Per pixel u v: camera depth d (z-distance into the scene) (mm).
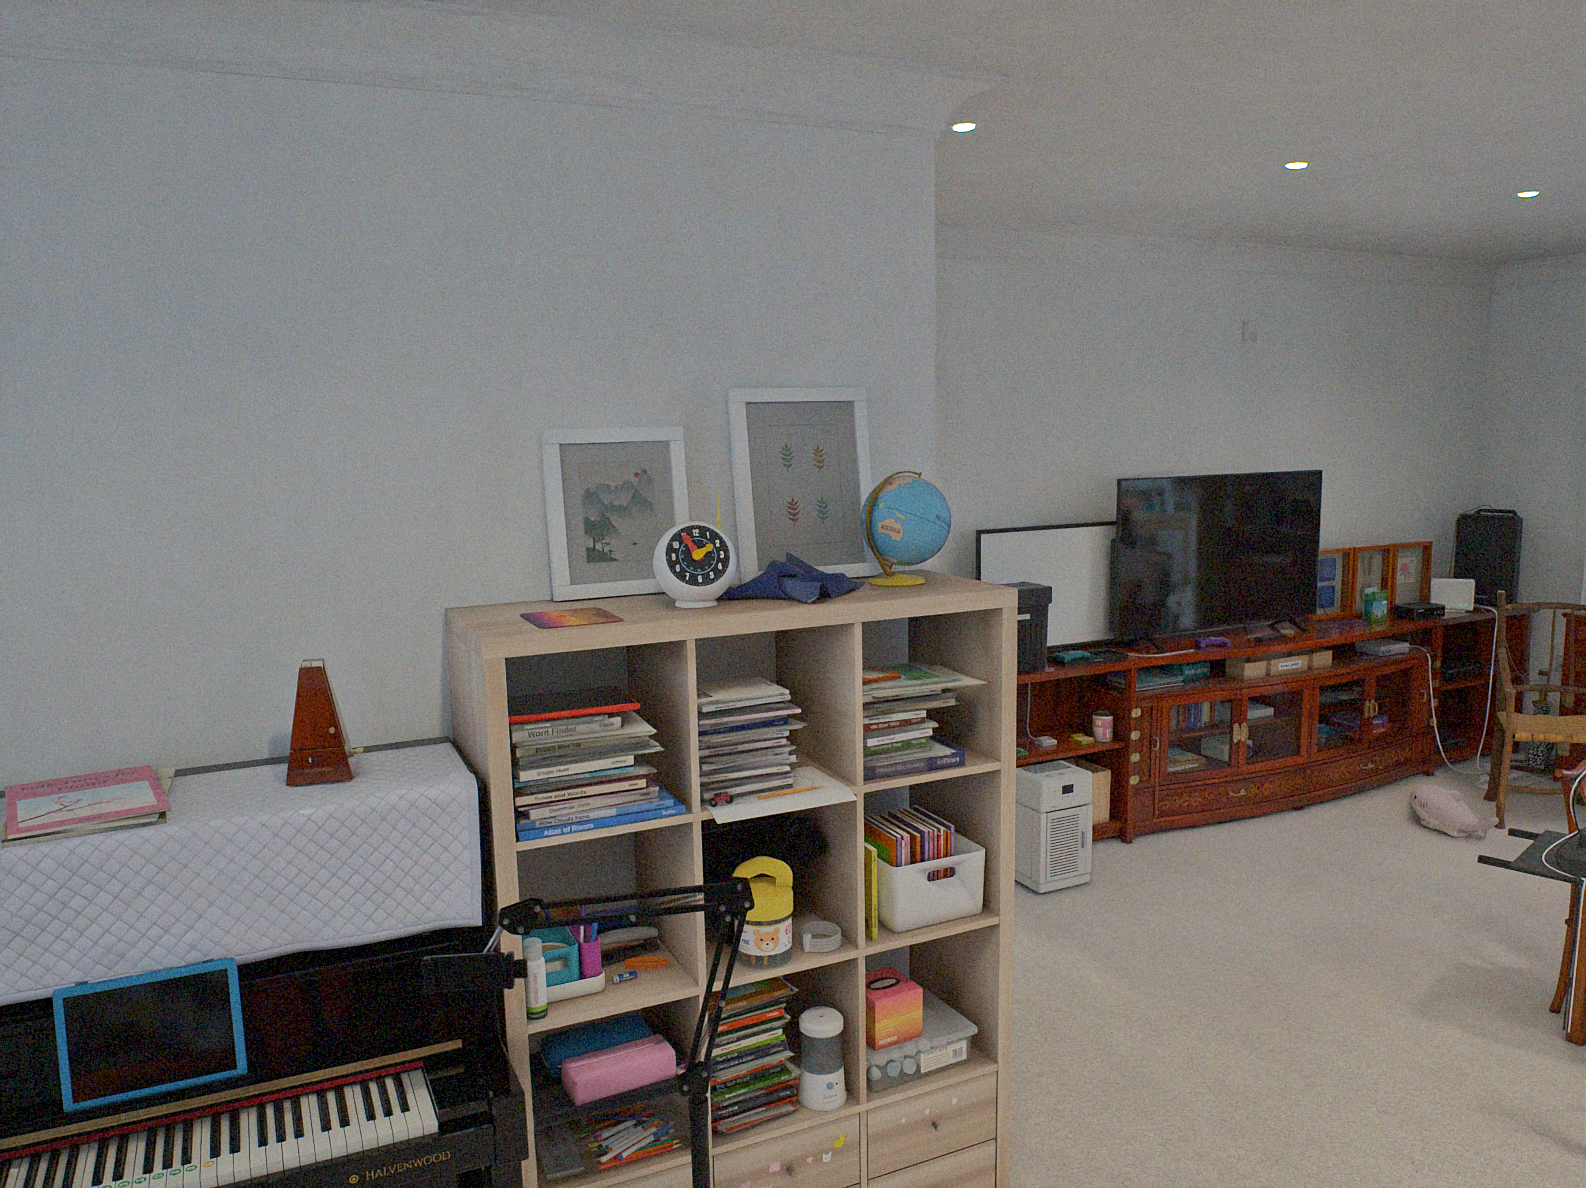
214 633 2210
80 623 2110
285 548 2245
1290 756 5366
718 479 2610
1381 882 4597
